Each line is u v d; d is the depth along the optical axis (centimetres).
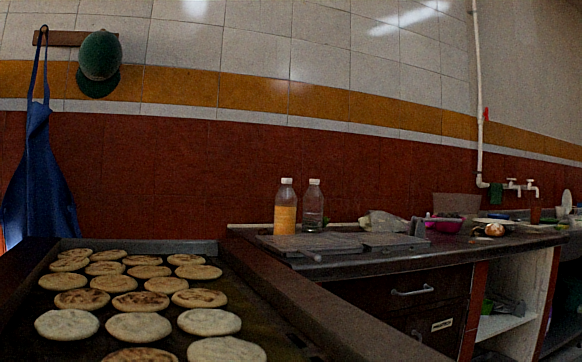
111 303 59.1
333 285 104.4
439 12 195.9
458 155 204.5
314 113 167.1
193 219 149.1
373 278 109.7
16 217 119.7
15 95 118.1
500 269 186.1
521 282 171.9
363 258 104.5
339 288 105.2
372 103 179.0
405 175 189.1
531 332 161.1
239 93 153.5
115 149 135.6
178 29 141.8
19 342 39.0
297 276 73.8
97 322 47.9
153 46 138.5
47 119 119.3
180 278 73.1
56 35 121.1
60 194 125.5
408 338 44.2
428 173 195.5
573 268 283.0
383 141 182.5
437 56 195.5
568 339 183.2
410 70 187.8
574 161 270.6
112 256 83.4
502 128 221.7
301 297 60.8
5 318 42.7
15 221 119.9
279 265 82.2
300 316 56.1
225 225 154.3
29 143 111.3
